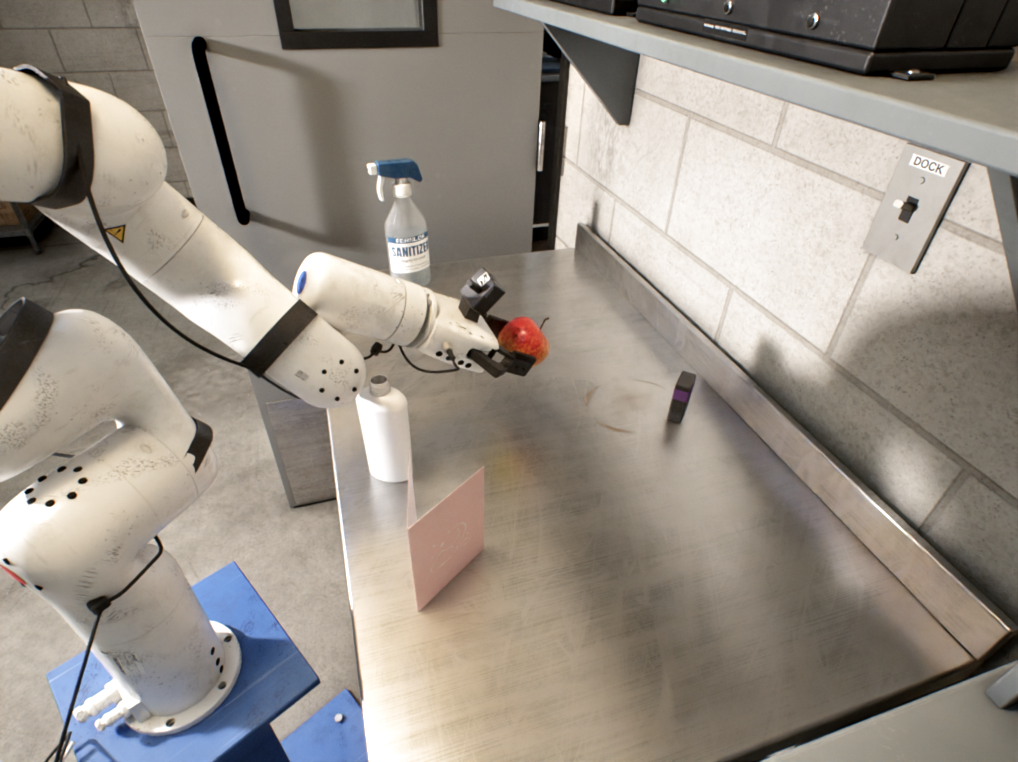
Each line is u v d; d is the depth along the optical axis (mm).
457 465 794
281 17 1069
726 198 872
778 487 775
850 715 554
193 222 507
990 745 417
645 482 777
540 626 610
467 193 1380
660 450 827
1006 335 536
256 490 1878
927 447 630
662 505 746
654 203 1061
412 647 589
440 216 1394
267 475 1931
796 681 570
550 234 1542
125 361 480
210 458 540
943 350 595
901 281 626
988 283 543
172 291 514
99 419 480
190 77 1084
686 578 660
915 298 614
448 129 1280
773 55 487
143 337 2568
